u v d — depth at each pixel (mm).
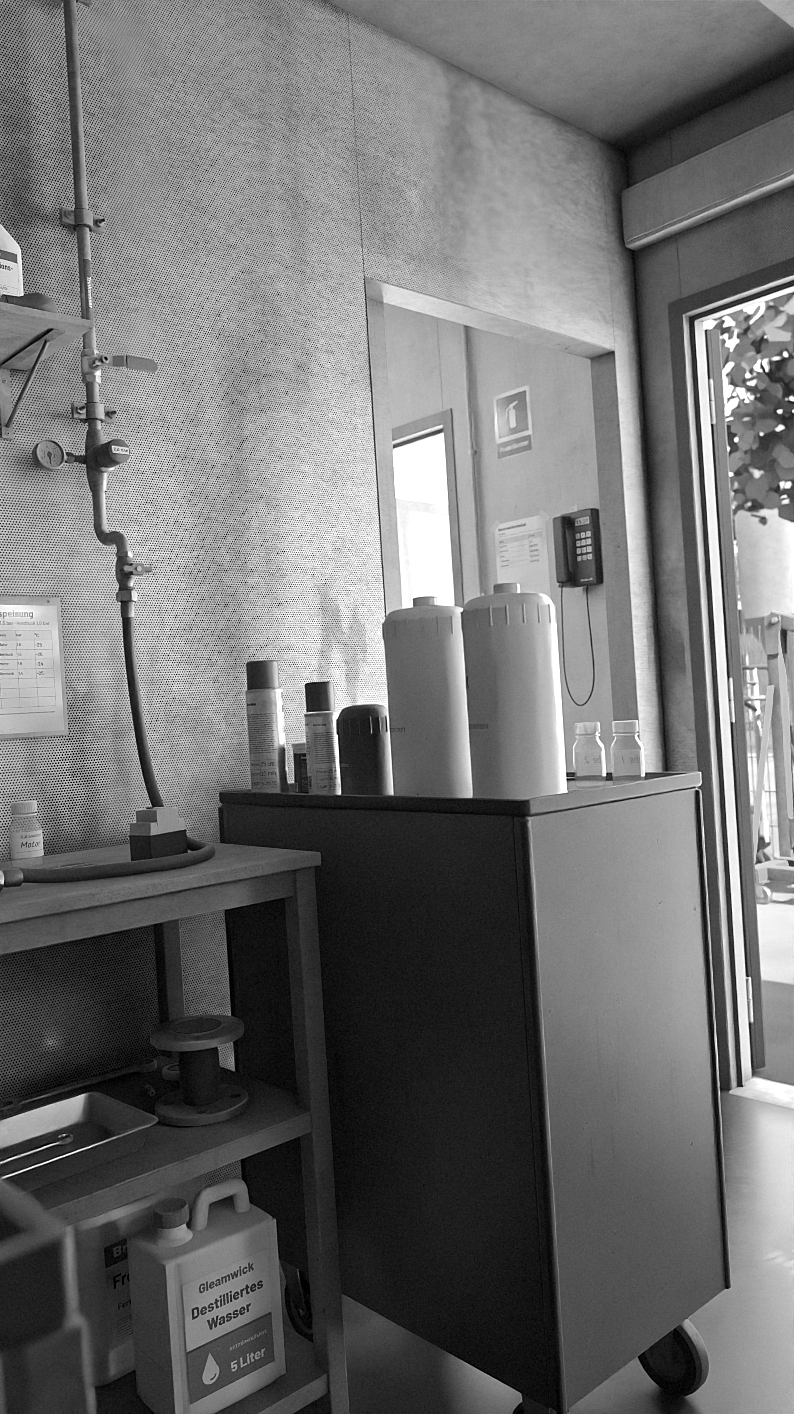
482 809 1433
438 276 2486
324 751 1760
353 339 2302
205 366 2048
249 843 1843
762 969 4135
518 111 2707
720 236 2820
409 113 2445
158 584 1960
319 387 2233
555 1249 1382
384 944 1597
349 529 2272
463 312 2574
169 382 1993
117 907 1407
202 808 2002
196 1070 1601
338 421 2264
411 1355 1809
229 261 2095
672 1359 1651
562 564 3160
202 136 2065
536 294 2722
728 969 2923
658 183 2881
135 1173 1414
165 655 1963
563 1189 1403
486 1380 1729
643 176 2983
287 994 1782
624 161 3009
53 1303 391
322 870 1698
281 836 1774
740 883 3021
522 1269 1422
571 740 3261
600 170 2931
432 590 4905
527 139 2726
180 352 2012
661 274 2956
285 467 2165
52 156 1855
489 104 2633
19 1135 1535
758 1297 1914
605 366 2959
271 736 1865
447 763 1572
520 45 2492
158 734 1947
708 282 2853
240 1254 1549
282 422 2165
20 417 1797
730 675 3016
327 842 1685
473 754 1501
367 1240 1658
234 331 2096
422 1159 1557
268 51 2181
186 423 2014
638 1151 1515
